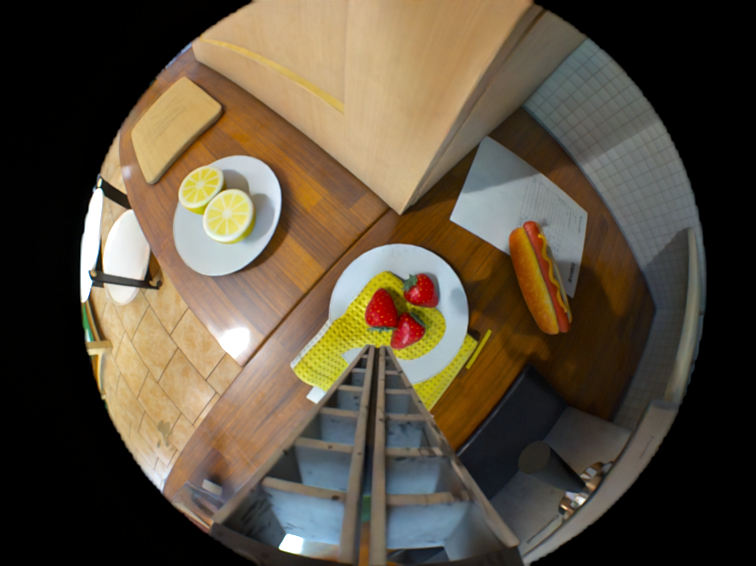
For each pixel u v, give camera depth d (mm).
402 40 87
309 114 216
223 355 1021
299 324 252
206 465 207
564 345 309
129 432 752
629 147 234
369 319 220
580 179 351
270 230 237
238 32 135
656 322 361
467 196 300
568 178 344
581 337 317
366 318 222
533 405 274
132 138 202
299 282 256
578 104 258
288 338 249
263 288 249
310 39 122
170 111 222
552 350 304
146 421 843
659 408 89
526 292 278
